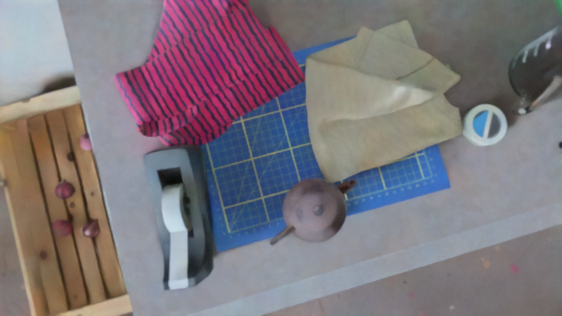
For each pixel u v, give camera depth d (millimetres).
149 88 516
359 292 1408
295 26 551
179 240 469
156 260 516
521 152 535
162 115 504
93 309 1047
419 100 515
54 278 1163
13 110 1102
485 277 1417
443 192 528
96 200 1189
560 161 534
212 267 500
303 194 468
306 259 517
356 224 523
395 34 542
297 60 543
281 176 525
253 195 522
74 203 1187
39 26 904
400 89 510
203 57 524
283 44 543
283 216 492
